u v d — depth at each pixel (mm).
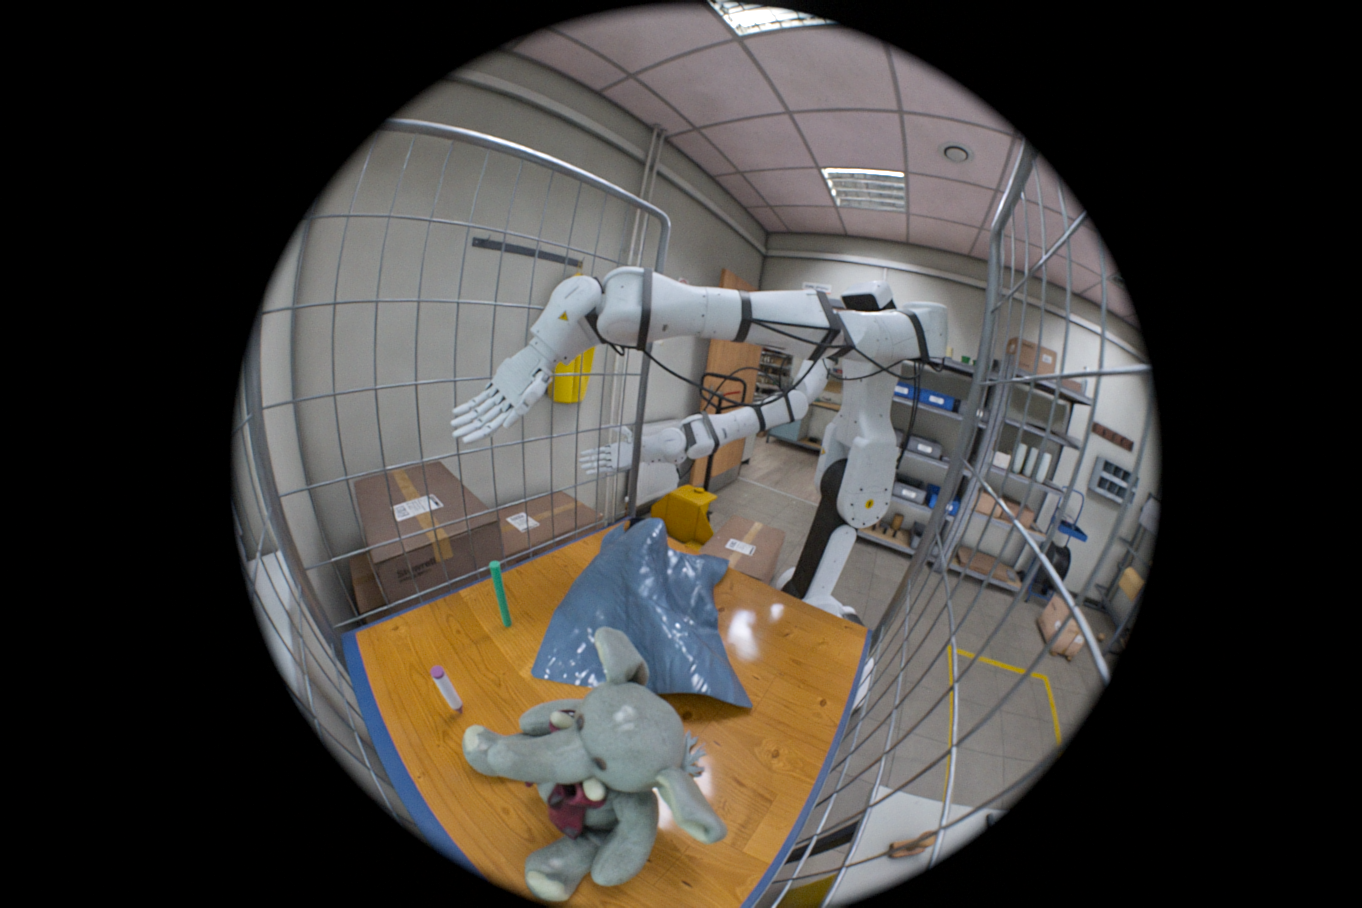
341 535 850
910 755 890
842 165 1467
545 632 451
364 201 539
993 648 1439
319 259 498
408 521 691
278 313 340
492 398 426
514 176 987
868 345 497
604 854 146
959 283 2119
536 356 425
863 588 2082
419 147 586
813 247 2774
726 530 1960
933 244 2086
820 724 355
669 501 2338
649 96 1064
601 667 410
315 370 643
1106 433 1499
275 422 388
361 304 722
